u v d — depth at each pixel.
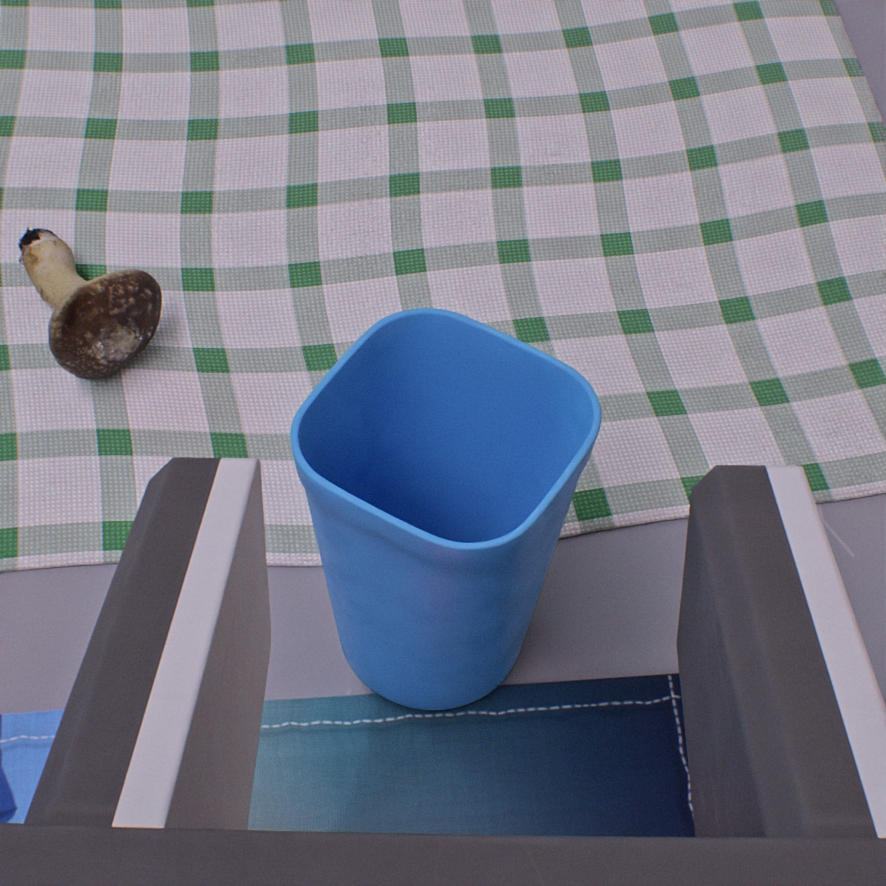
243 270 0.588
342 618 0.475
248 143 0.621
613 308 0.586
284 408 0.556
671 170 0.624
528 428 0.466
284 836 0.088
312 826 0.477
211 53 0.646
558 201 0.612
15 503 0.531
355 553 0.438
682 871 0.086
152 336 0.558
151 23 0.654
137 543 0.137
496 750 0.493
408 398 0.474
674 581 0.529
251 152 0.618
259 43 0.650
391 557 0.429
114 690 0.118
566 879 0.086
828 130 0.639
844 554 0.537
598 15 0.668
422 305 0.583
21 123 0.621
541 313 0.584
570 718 0.500
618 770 0.491
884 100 0.652
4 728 0.489
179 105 0.630
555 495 0.421
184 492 0.144
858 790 0.108
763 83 0.651
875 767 0.110
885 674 0.514
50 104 0.627
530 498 0.482
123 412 0.552
